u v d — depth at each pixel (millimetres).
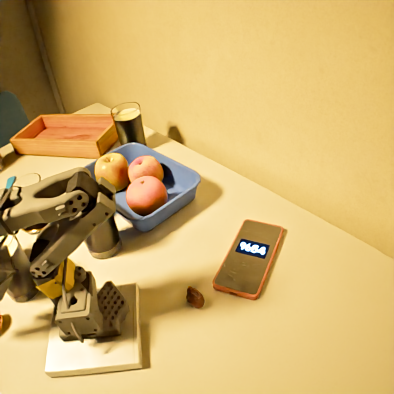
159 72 821
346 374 383
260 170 720
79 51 1132
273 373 399
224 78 660
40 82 1538
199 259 561
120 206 685
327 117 523
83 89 1277
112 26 878
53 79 1496
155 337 457
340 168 553
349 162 532
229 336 448
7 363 433
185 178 689
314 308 465
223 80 665
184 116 836
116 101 1095
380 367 381
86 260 582
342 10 408
